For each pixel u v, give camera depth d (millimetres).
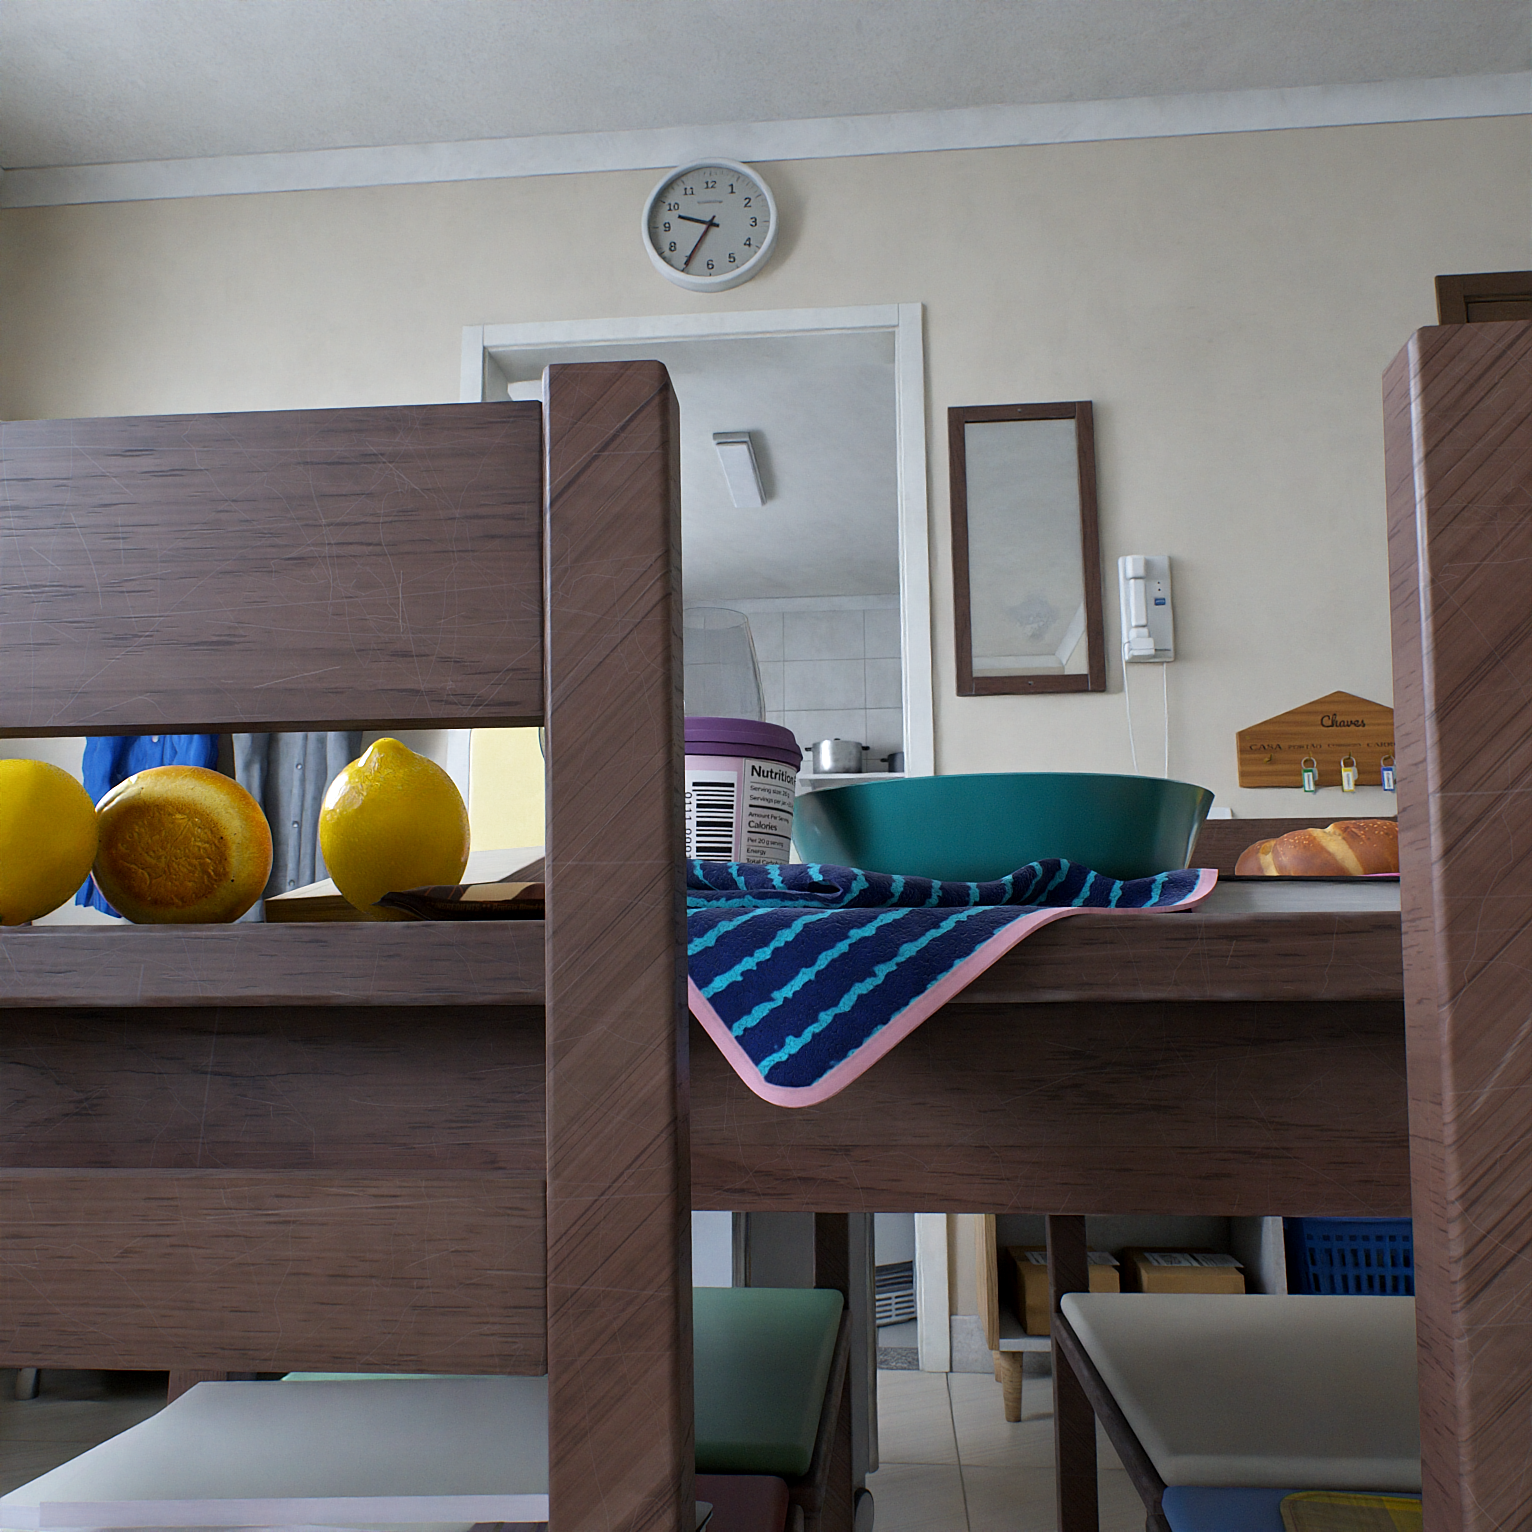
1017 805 673
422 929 424
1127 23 2497
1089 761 2543
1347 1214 437
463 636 339
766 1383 912
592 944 323
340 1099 474
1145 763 2533
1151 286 2693
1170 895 452
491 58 2580
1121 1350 985
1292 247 2679
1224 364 2651
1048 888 478
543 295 2815
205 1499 509
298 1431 582
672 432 335
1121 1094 450
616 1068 321
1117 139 2750
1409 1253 2105
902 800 690
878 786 695
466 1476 529
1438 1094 310
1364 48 2569
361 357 2829
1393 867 555
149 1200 338
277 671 343
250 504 346
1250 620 2560
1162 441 2636
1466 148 2681
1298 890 475
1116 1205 444
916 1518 1741
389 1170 348
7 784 488
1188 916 403
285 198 2911
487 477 341
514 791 1160
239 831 527
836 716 6220
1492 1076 305
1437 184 2673
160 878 529
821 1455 829
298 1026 480
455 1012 476
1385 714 2493
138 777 530
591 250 2822
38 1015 490
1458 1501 305
